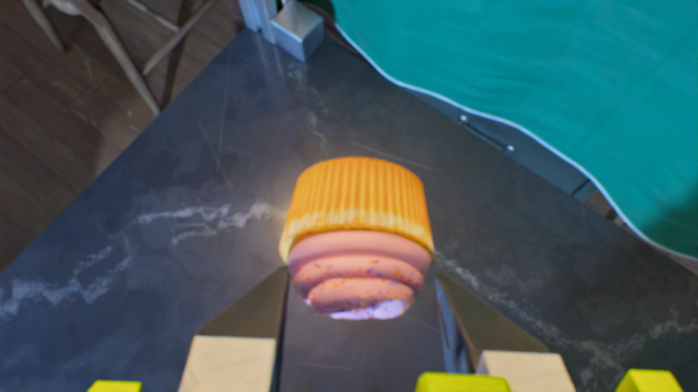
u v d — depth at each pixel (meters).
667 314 0.442
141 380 0.434
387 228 0.176
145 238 0.474
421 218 0.194
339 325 0.445
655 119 0.376
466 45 0.429
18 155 1.445
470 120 0.905
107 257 0.469
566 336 0.438
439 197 0.481
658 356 0.431
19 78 1.527
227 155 0.500
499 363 0.145
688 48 0.318
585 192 0.855
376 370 0.432
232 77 0.528
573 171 0.829
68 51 1.554
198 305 0.453
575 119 0.437
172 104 0.519
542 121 0.470
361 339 0.441
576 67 0.392
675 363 0.429
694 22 0.303
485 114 0.504
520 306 0.447
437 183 0.486
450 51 0.446
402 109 0.512
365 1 0.457
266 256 0.466
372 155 0.496
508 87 0.453
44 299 0.458
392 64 0.498
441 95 0.511
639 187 0.431
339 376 0.431
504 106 0.482
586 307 0.445
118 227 0.478
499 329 0.172
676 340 0.435
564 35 0.374
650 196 0.424
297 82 0.525
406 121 0.507
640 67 0.352
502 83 0.451
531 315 0.444
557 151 0.490
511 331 0.172
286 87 0.523
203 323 0.448
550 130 0.472
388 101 0.515
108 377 0.435
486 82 0.458
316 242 0.178
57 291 0.460
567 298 0.448
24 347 0.445
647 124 0.386
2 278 0.465
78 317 0.452
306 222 0.185
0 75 1.531
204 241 0.472
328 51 0.536
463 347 0.170
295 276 0.198
